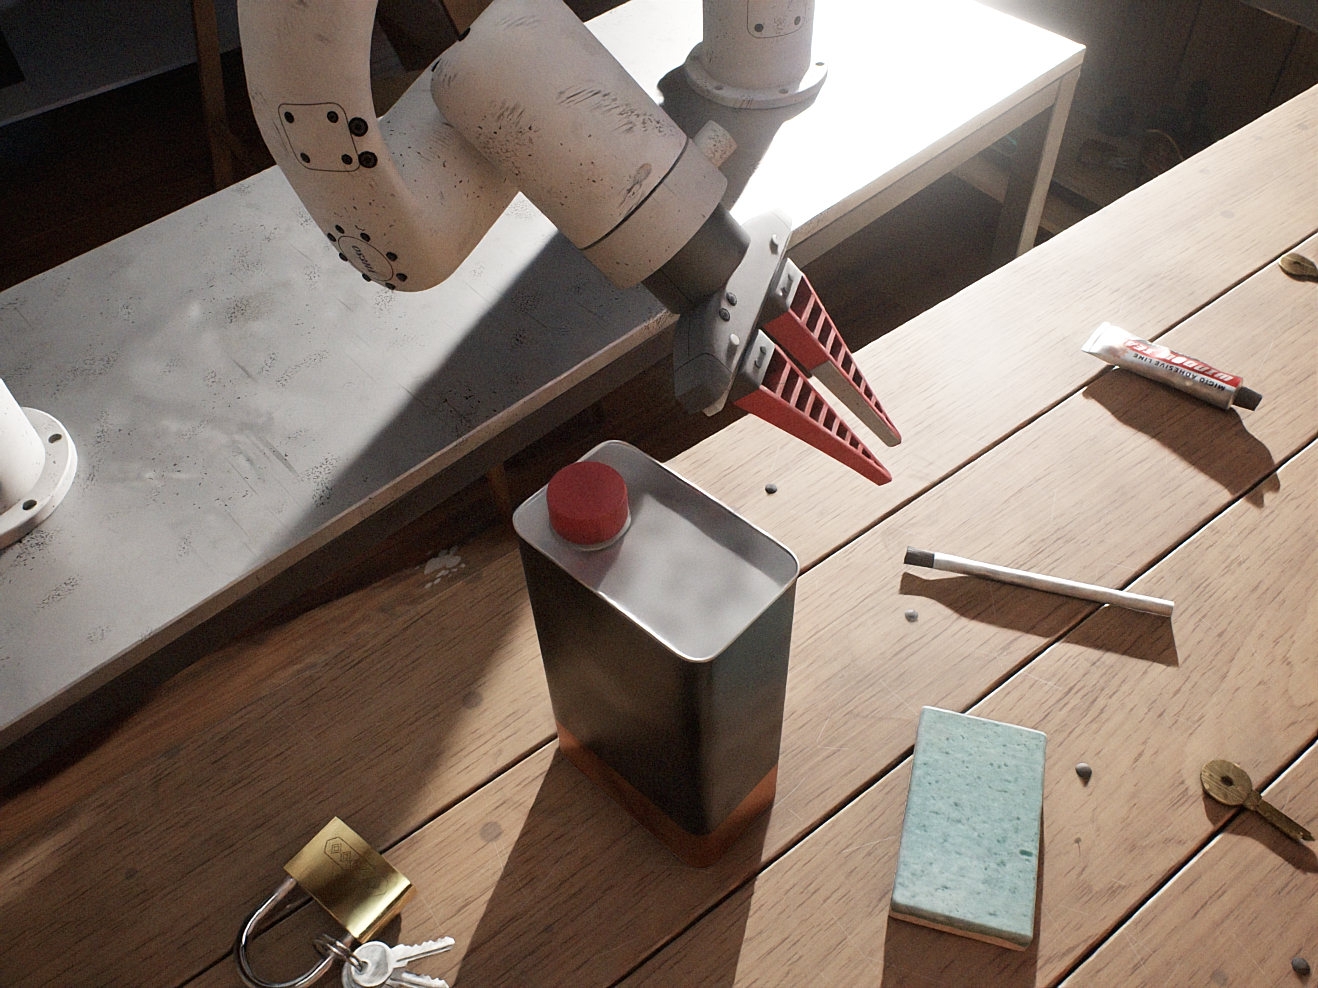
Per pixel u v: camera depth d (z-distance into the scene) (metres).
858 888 0.548
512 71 0.484
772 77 0.947
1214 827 0.562
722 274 0.542
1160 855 0.553
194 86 2.852
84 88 2.410
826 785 0.584
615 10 1.076
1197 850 0.564
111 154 2.659
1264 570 0.663
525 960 0.531
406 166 0.529
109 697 0.629
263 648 1.731
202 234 0.864
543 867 0.561
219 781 0.598
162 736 1.637
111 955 0.540
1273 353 0.782
